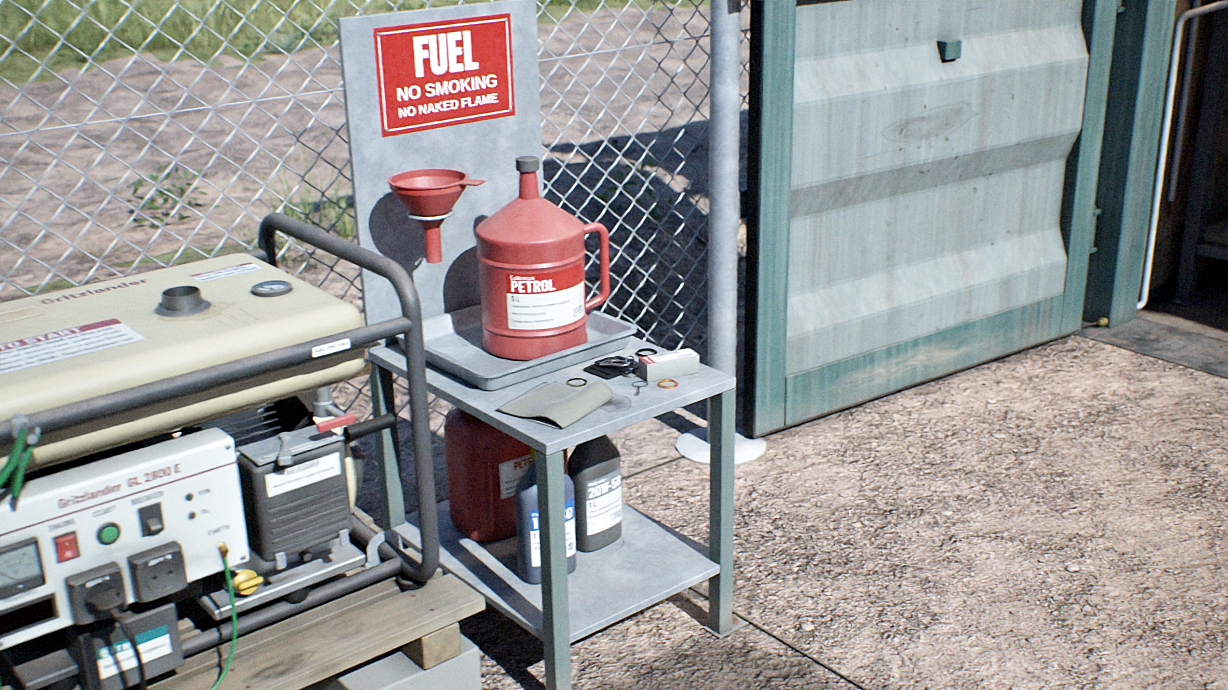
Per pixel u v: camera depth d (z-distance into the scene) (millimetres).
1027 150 3177
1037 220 3312
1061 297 3394
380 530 2042
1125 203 3424
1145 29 3267
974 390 3180
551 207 2121
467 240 2274
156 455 1547
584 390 1967
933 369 3183
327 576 1798
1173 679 2087
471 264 2293
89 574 1502
